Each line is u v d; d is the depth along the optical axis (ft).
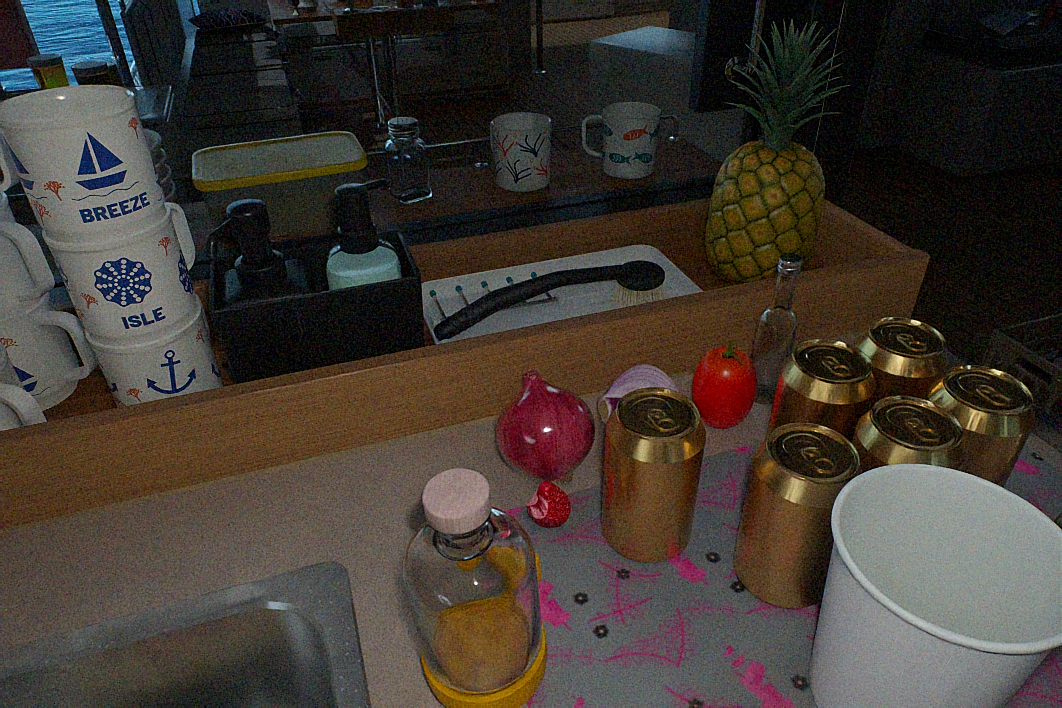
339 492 1.937
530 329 2.098
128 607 1.649
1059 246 9.535
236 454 1.947
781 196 2.417
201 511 1.887
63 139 1.579
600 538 1.787
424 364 1.995
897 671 1.176
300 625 1.651
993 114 10.815
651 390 1.660
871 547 1.443
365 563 1.742
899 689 1.195
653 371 2.073
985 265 9.134
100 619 1.624
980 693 1.141
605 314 2.160
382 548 1.779
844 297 2.411
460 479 1.229
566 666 1.509
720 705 1.436
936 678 1.138
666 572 1.701
